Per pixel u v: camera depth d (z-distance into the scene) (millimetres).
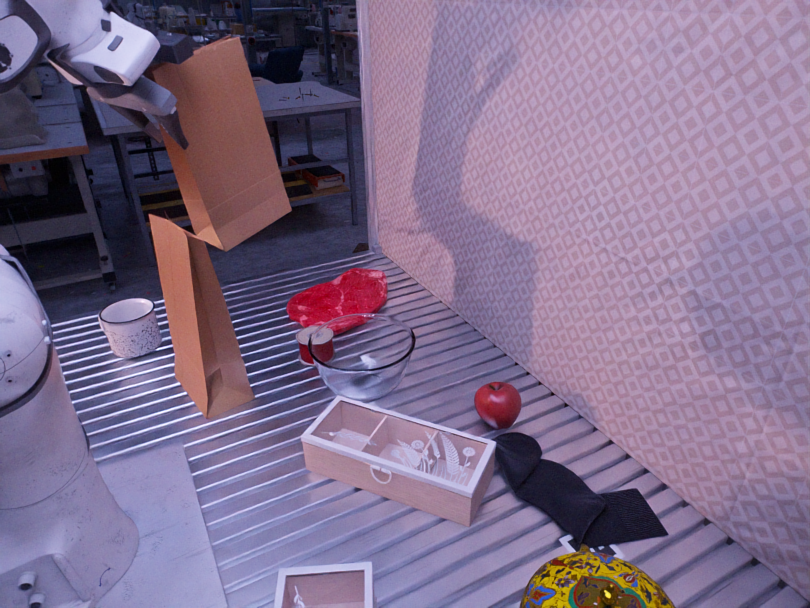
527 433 854
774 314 576
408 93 1116
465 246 1068
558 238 834
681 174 630
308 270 1342
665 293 689
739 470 658
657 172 657
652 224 681
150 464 792
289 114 3253
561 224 821
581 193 771
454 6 918
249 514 741
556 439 842
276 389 953
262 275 1322
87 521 601
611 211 732
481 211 993
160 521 708
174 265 861
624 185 704
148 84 718
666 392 725
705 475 703
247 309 1185
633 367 765
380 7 1131
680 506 746
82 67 647
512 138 871
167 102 723
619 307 761
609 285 767
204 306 841
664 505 735
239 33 7715
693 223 632
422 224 1198
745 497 659
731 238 597
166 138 843
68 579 585
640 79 647
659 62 621
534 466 787
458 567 674
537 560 667
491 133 914
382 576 665
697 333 662
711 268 626
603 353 810
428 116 1071
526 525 710
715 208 604
